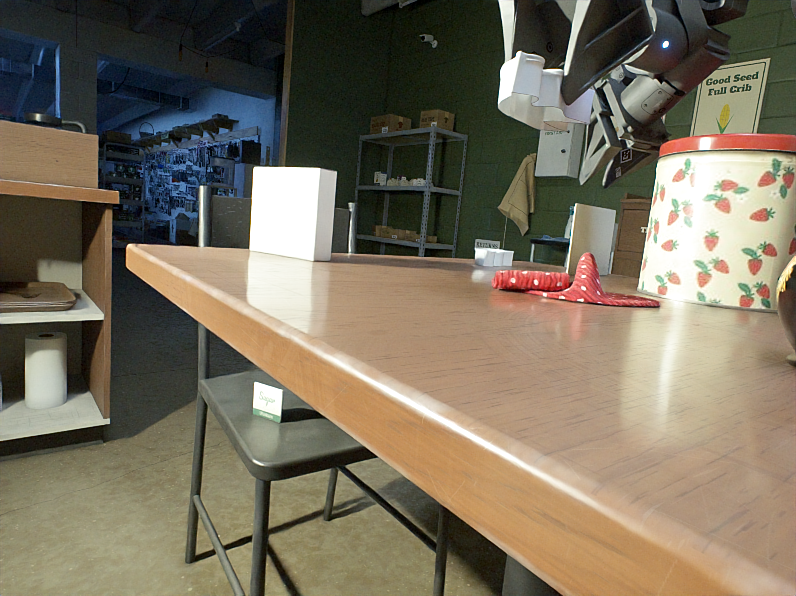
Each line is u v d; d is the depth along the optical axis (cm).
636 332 32.8
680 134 336.7
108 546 116.9
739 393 20.7
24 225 177.2
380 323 27.9
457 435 15.1
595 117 65.5
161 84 1102.6
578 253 79.0
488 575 119.3
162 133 1187.8
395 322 28.6
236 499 140.6
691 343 30.8
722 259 52.4
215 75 746.6
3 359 179.9
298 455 74.8
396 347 22.9
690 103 331.6
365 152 579.9
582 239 79.2
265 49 733.8
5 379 181.2
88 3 641.8
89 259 175.1
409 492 152.8
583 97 38.0
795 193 50.5
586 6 33.5
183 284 39.9
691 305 51.9
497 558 125.9
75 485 140.0
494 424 14.9
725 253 52.2
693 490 12.0
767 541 10.1
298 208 61.5
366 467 165.7
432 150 460.7
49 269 183.9
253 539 74.8
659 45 52.0
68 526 122.6
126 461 155.2
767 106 299.0
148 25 686.8
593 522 11.5
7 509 126.8
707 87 323.1
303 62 515.2
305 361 23.0
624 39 36.5
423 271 61.4
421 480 16.4
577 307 42.1
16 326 180.6
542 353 24.4
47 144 136.0
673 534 10.3
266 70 792.5
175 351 273.6
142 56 684.3
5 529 119.4
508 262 86.6
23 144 132.9
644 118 61.7
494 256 80.8
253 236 67.0
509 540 13.4
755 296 51.9
